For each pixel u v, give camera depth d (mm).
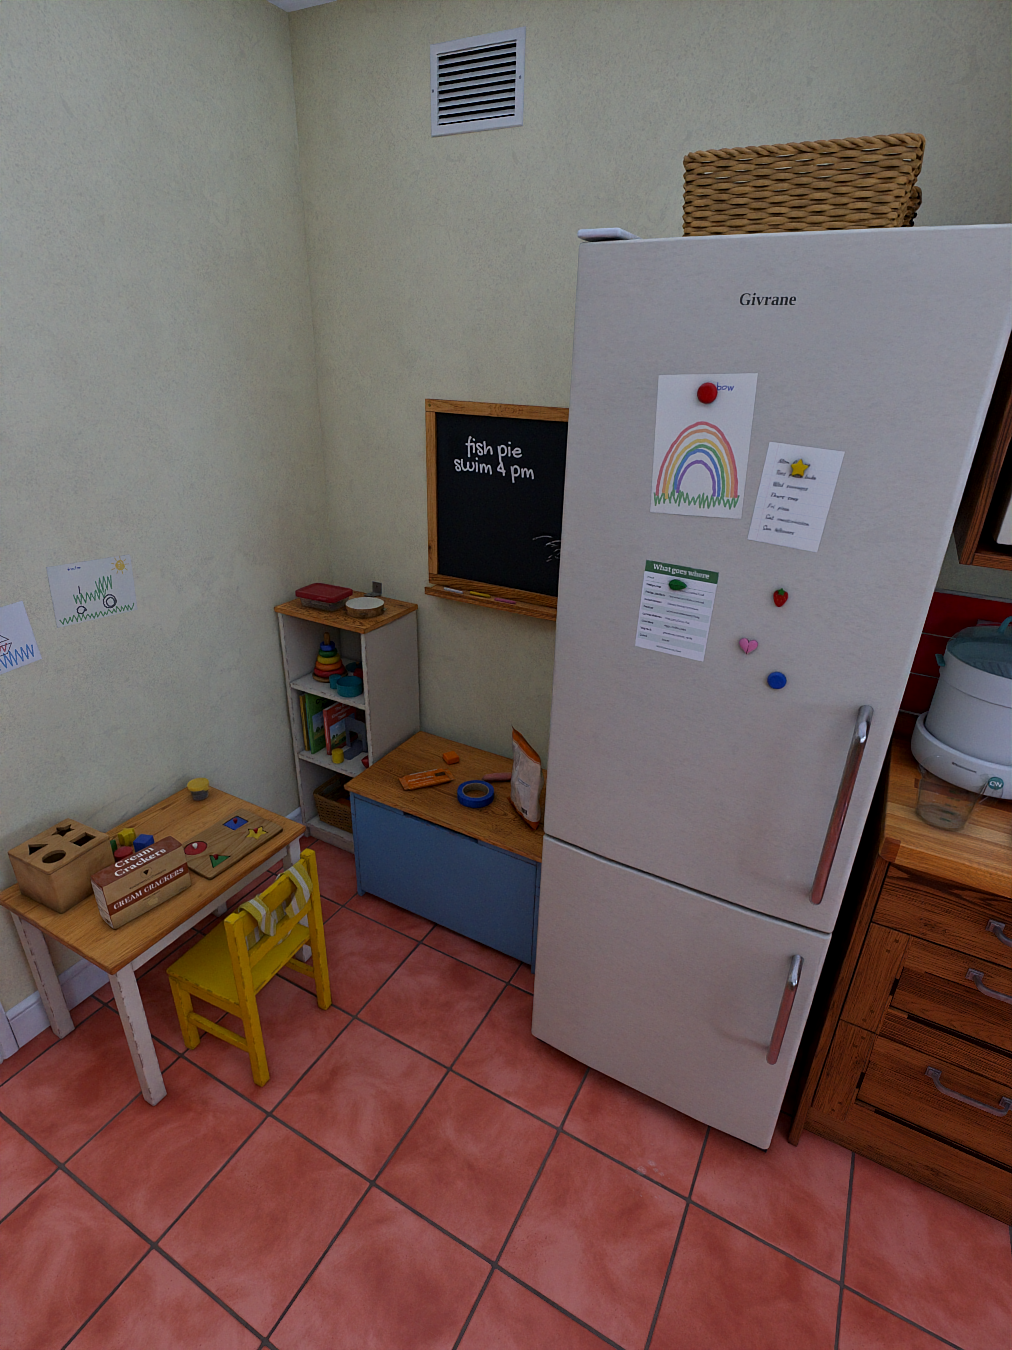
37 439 1544
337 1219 1483
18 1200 1497
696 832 1338
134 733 1925
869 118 1369
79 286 1550
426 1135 1648
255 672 2269
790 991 1306
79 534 1672
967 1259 1451
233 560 2090
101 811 1890
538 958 1691
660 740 1304
